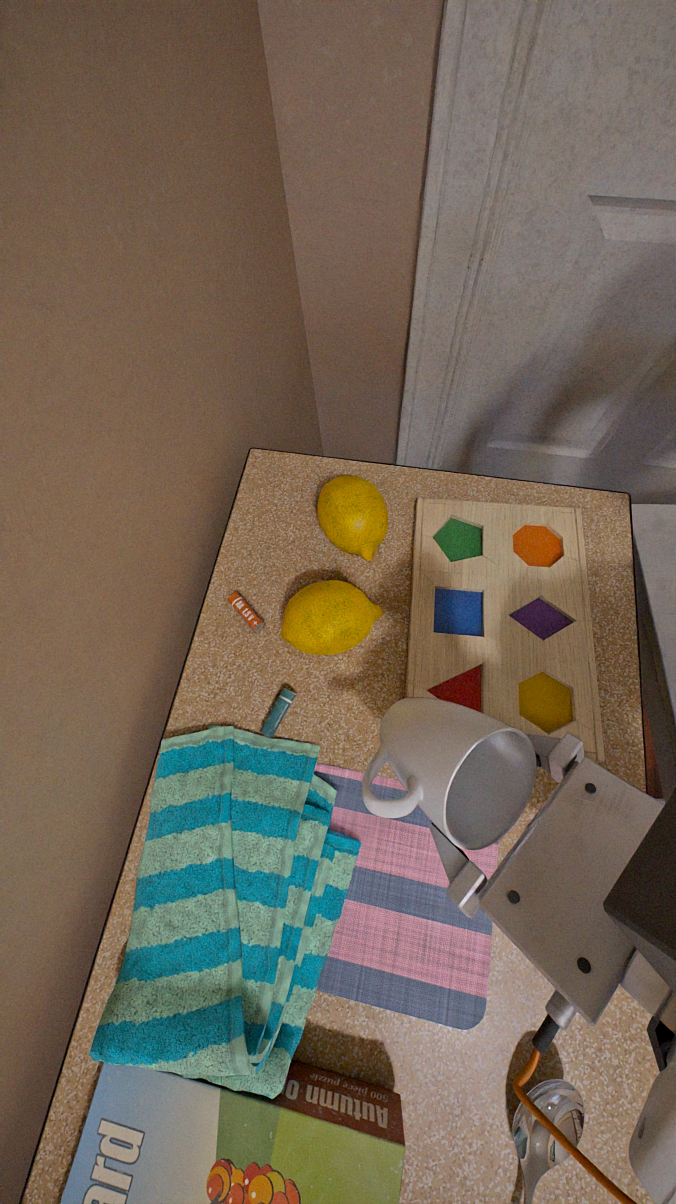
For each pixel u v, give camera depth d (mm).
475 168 525
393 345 790
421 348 766
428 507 489
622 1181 307
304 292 724
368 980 350
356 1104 301
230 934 337
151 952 337
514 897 229
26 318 241
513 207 633
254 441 620
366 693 431
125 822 426
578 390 912
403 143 526
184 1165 278
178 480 429
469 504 488
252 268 526
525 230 658
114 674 372
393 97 490
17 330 237
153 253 340
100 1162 280
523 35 425
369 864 378
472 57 442
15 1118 331
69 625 310
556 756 273
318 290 717
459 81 458
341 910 364
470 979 348
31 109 227
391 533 492
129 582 373
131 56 288
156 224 339
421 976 350
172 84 333
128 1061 286
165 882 354
